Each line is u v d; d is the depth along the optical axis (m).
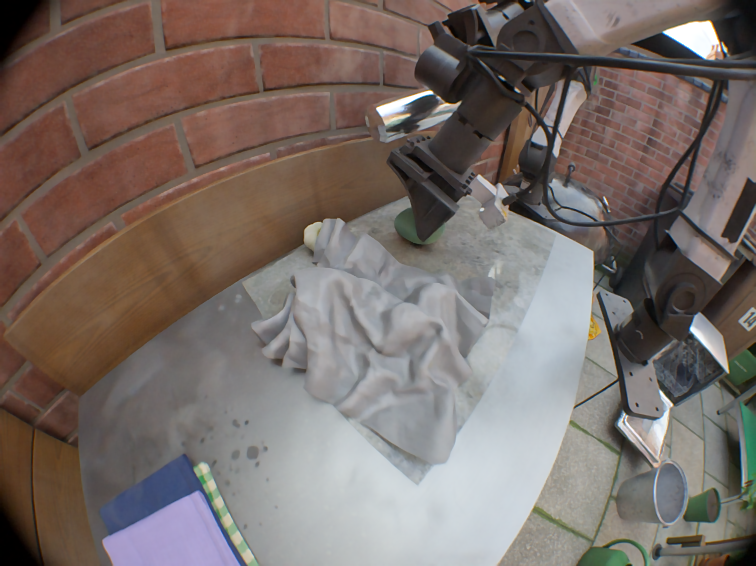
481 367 0.197
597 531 0.369
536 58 0.083
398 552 0.092
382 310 0.197
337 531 0.102
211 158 0.205
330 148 0.298
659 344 0.140
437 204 0.257
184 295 0.229
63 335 0.096
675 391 0.565
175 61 0.108
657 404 0.126
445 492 0.123
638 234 1.191
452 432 0.130
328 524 0.105
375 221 0.397
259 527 0.095
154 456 0.110
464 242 0.351
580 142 1.231
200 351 0.202
